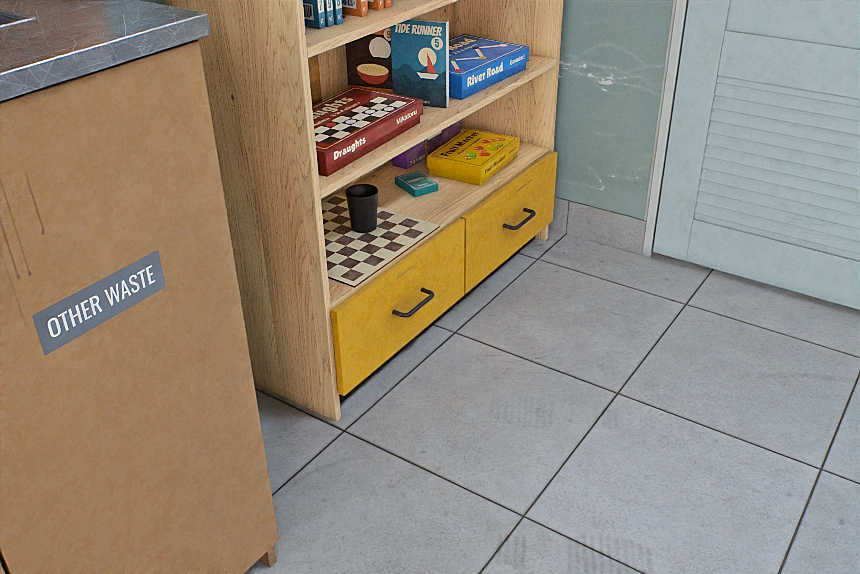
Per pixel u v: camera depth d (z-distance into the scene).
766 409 1.688
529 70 1.950
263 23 1.298
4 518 0.887
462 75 1.758
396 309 1.706
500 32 2.078
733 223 2.043
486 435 1.635
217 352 1.088
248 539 1.267
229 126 1.452
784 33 1.785
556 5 1.963
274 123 1.385
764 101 1.870
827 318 1.957
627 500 1.487
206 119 0.959
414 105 1.633
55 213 0.832
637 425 1.653
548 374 1.794
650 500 1.486
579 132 2.165
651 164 2.091
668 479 1.529
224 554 1.227
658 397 1.724
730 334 1.909
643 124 2.056
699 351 1.856
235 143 1.464
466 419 1.675
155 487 1.065
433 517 1.459
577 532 1.426
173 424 1.059
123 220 0.903
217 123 1.467
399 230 1.771
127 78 0.856
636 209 2.172
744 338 1.895
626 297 2.046
